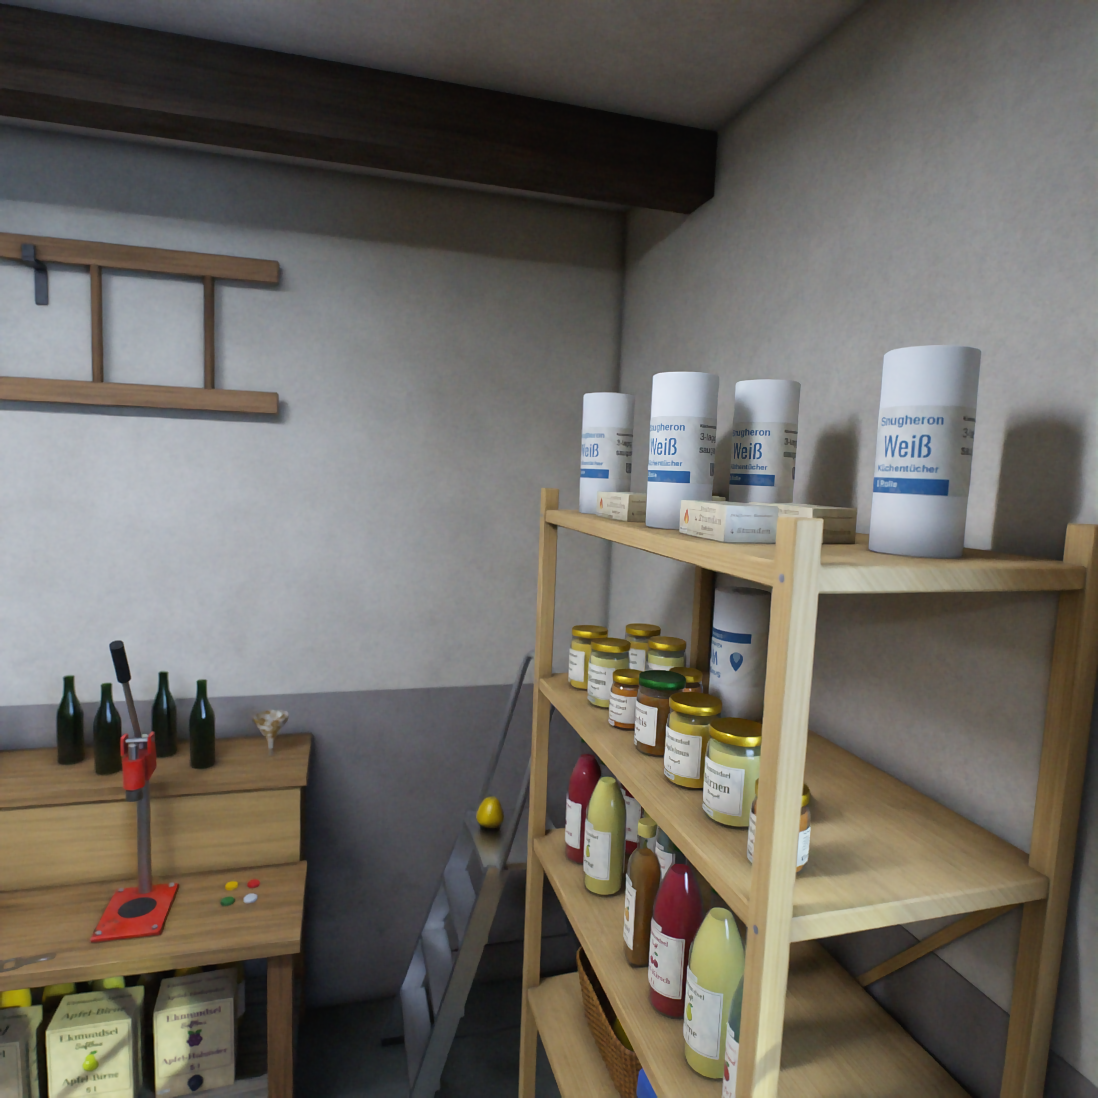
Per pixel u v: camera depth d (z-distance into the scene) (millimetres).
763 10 1343
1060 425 943
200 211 2077
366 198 2195
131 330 2061
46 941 1664
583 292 2411
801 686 766
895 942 1212
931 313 1155
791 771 774
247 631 2235
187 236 2075
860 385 1314
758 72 1551
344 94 1584
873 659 1275
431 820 2461
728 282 1771
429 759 2436
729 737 994
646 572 2233
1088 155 908
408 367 2283
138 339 2069
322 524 2262
